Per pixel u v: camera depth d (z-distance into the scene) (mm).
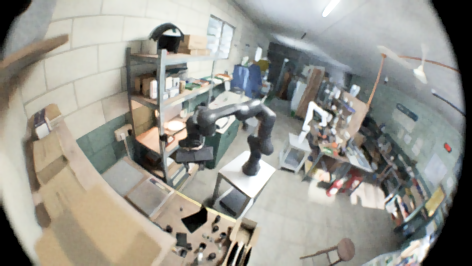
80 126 667
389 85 2770
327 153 1983
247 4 2011
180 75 1459
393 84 2304
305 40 3651
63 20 273
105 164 962
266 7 1928
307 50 5663
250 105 859
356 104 2096
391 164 2047
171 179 1462
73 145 290
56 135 229
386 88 3108
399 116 2308
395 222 1122
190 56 1010
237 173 1316
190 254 634
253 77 3990
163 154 1133
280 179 2374
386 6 360
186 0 1108
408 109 1893
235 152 2805
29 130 207
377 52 1380
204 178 2129
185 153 747
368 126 4052
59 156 189
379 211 1636
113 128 979
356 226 1463
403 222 869
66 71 454
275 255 1222
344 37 1761
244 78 3272
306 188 2247
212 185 2047
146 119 1349
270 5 1775
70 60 453
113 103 911
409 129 1784
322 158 2843
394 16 373
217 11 1696
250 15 2759
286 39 4797
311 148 3126
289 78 6226
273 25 3172
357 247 1099
